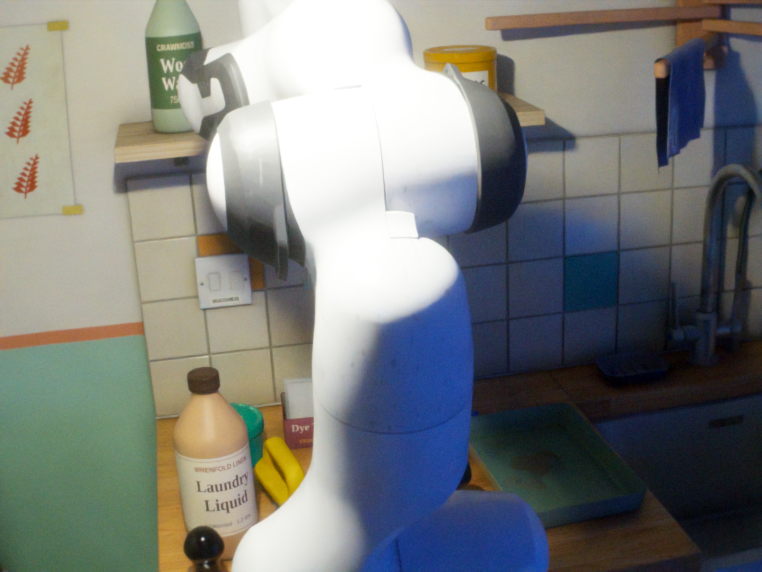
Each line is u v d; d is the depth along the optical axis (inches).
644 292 72.95
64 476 69.30
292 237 26.46
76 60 61.08
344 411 26.84
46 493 69.43
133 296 66.36
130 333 67.09
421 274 25.56
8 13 59.37
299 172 26.20
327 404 27.27
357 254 26.13
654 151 69.77
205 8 61.64
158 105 57.93
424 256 25.98
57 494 69.61
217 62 35.18
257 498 58.64
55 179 62.95
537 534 31.98
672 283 70.74
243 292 66.80
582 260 71.25
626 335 73.77
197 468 50.81
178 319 66.99
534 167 68.46
